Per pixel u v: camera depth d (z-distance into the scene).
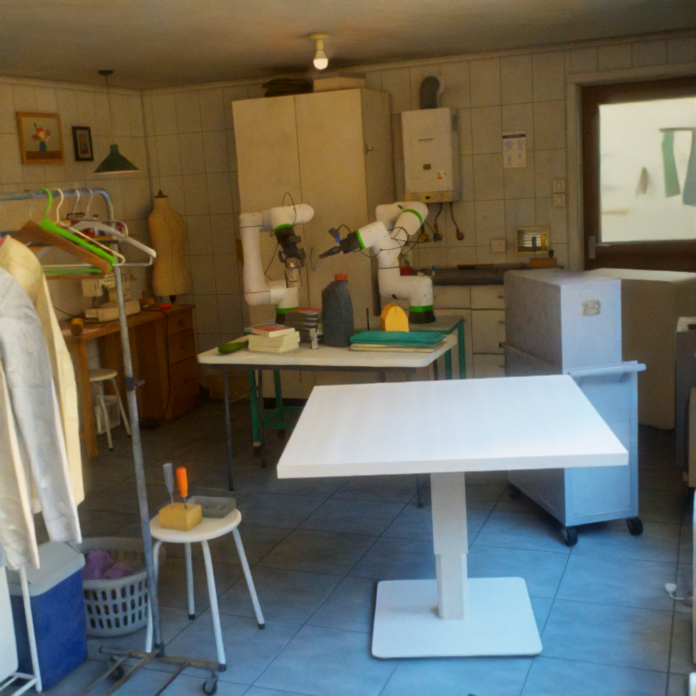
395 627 3.168
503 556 3.758
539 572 3.590
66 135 6.094
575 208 5.881
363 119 5.720
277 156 5.951
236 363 4.493
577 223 5.908
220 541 4.108
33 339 2.036
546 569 3.613
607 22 4.975
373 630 3.220
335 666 3.000
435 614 3.242
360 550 3.911
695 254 5.833
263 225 5.130
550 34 5.300
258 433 5.302
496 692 2.793
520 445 2.704
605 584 3.453
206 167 6.804
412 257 6.358
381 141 6.035
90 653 3.188
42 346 2.025
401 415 3.122
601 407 3.758
